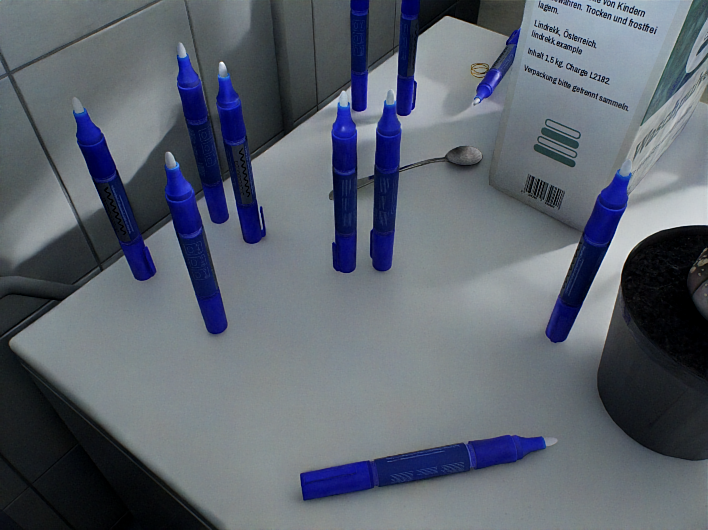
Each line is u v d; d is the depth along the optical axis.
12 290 0.584
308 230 0.522
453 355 0.441
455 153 0.582
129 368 0.434
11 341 0.450
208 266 0.401
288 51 0.841
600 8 0.401
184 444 0.397
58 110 0.606
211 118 0.782
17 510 0.829
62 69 0.589
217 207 0.512
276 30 0.778
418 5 0.542
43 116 0.596
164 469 0.387
